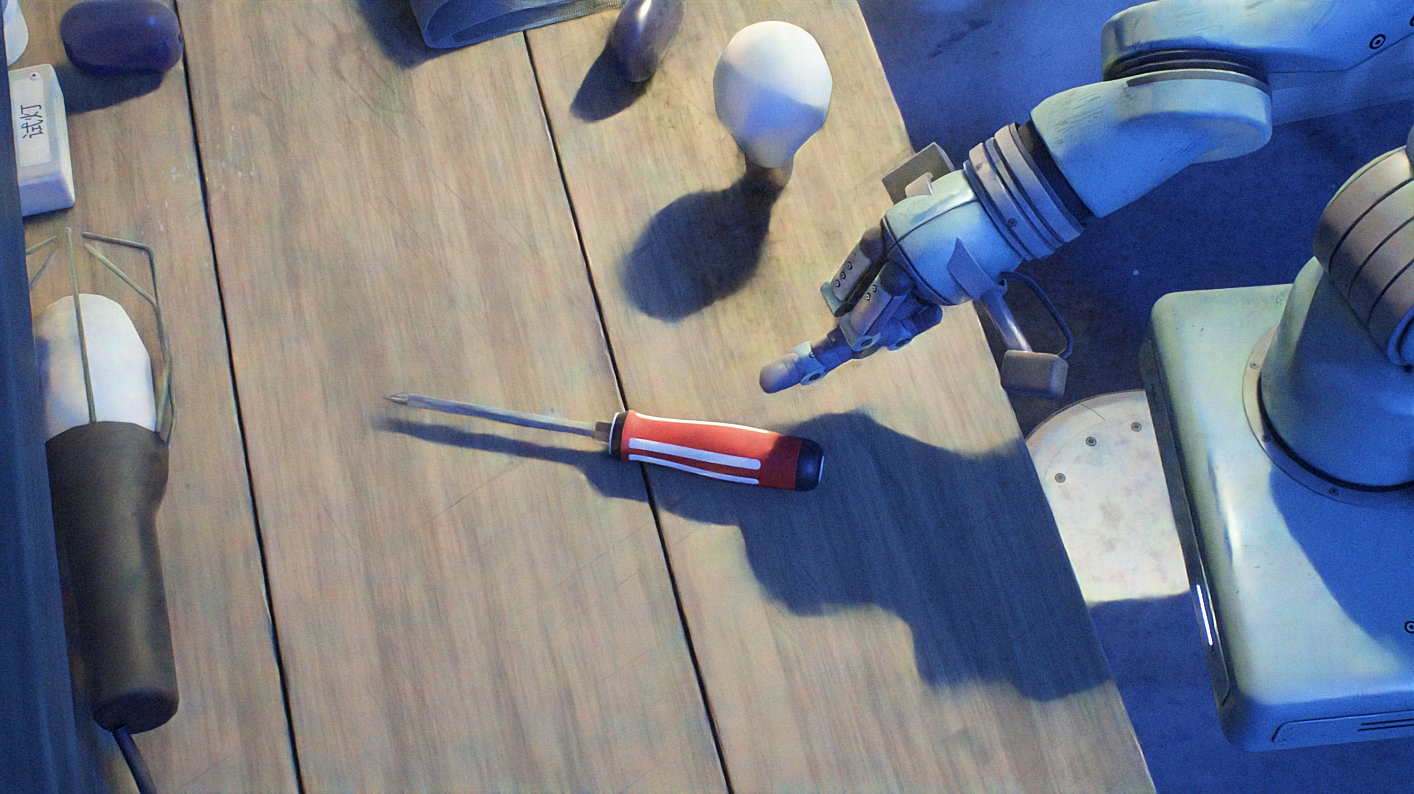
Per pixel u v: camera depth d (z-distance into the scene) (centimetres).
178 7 125.9
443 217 117.8
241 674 103.6
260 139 120.7
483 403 111.6
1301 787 158.1
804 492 109.0
